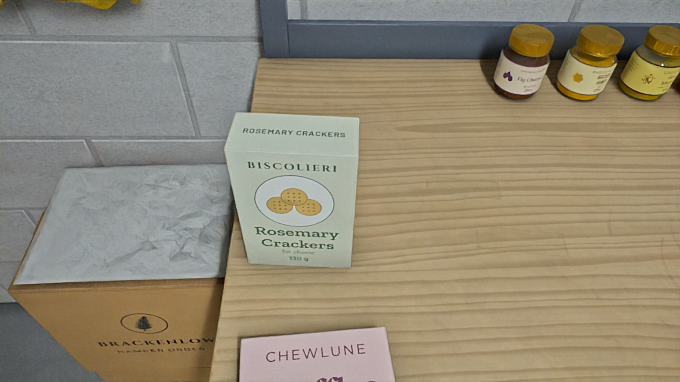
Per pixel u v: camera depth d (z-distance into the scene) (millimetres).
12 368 1309
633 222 563
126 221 815
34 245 777
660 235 551
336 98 706
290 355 409
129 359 943
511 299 490
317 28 739
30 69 834
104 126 936
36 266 751
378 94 715
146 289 749
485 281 503
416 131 661
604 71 673
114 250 775
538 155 636
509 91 700
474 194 586
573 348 456
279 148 386
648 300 494
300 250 486
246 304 478
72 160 1002
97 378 1298
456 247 532
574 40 770
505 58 680
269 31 739
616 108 709
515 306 485
